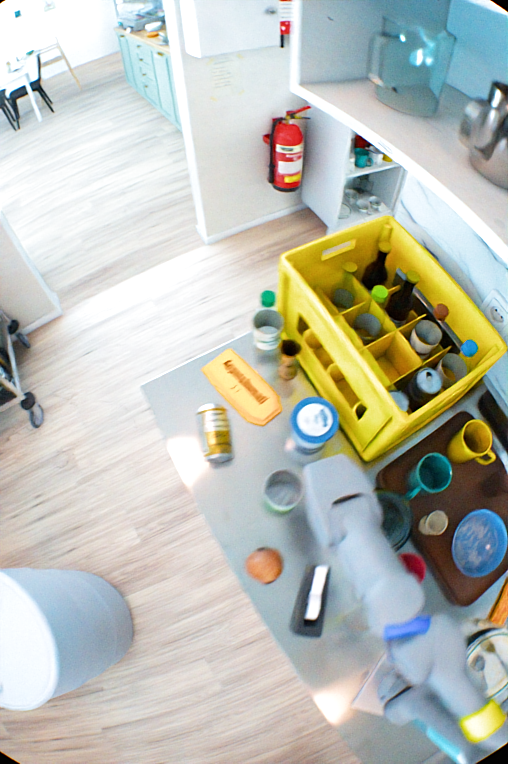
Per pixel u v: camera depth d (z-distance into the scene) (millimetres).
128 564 1535
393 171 2007
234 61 1322
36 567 1513
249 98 1538
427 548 748
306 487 587
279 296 864
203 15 959
